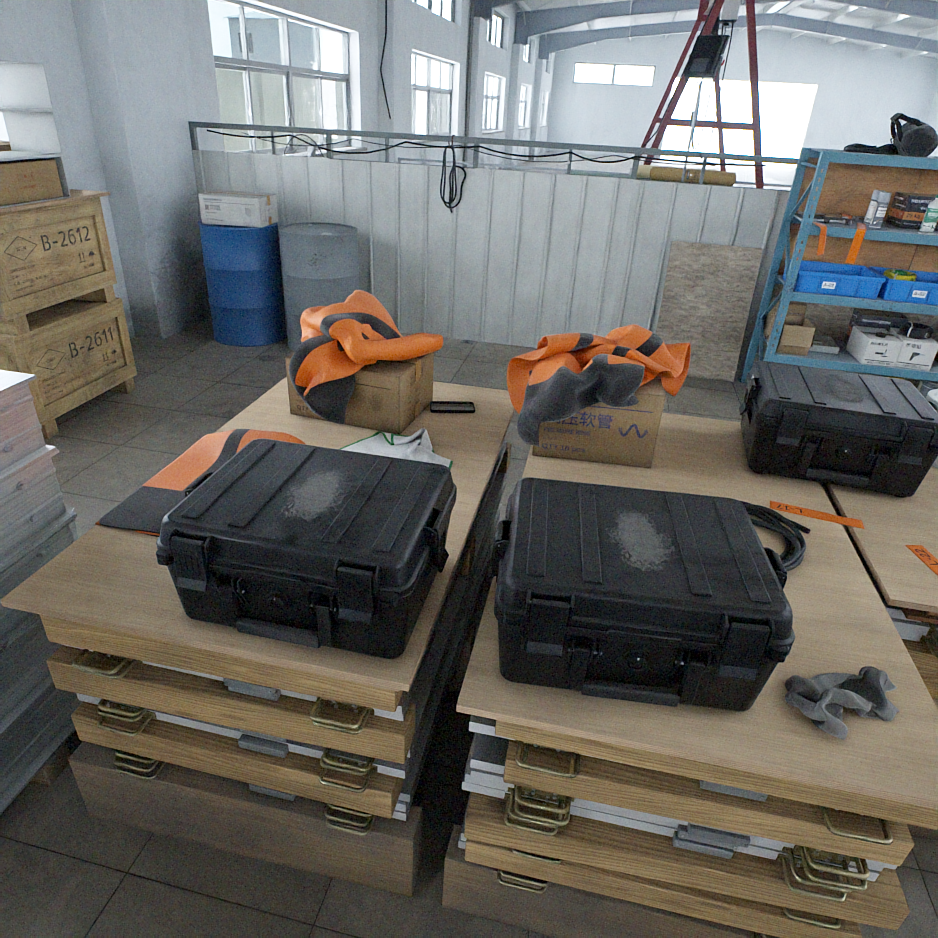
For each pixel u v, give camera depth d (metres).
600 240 4.819
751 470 2.008
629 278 4.900
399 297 5.352
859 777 1.074
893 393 1.951
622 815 1.341
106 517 1.621
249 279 4.867
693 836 1.294
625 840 1.326
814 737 1.142
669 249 4.746
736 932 1.386
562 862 1.378
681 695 1.121
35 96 3.255
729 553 1.190
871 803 1.125
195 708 1.439
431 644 1.562
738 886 1.286
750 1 5.200
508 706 1.173
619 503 1.326
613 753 1.208
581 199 4.709
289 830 1.581
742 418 2.219
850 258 3.947
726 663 1.071
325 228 4.889
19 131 3.364
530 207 4.817
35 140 3.371
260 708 1.393
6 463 1.577
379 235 5.152
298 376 1.997
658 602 1.068
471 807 1.375
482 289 5.177
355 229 4.827
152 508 1.660
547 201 4.772
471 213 4.926
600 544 1.197
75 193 3.611
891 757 1.111
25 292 3.356
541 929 1.543
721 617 1.061
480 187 4.826
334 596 1.163
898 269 4.275
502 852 1.396
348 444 2.034
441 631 1.743
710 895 1.331
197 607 1.280
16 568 1.654
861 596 1.492
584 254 4.889
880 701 1.208
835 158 3.731
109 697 1.486
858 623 1.410
